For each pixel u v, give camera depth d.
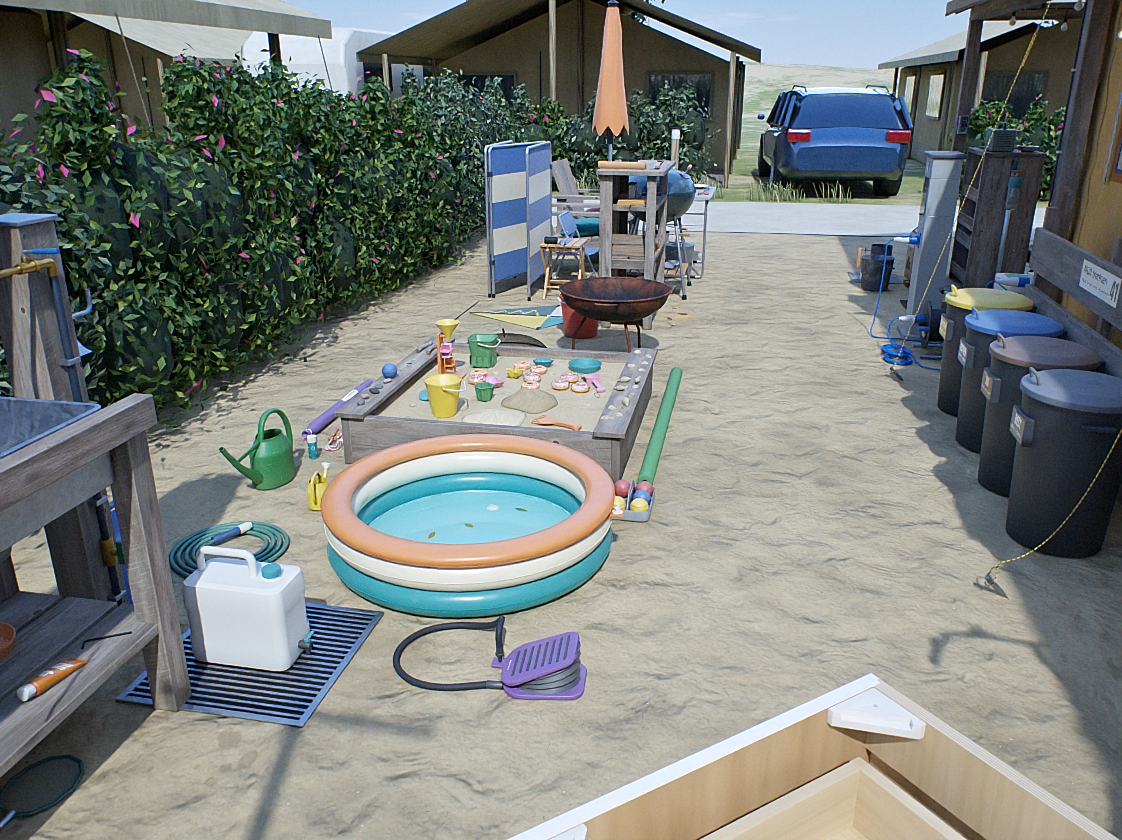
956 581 2.962
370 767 2.153
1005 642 2.637
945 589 2.914
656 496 3.576
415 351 4.643
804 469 3.833
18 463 1.739
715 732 2.269
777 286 7.293
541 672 2.358
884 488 3.646
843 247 9.026
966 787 0.964
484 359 4.578
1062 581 2.960
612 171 5.647
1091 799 2.057
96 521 2.483
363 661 2.556
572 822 0.861
